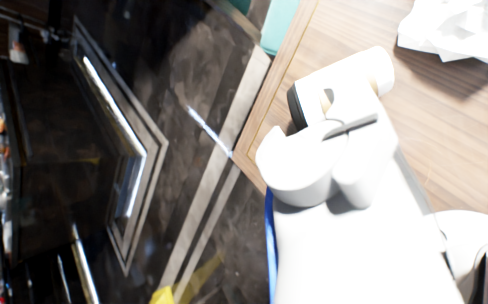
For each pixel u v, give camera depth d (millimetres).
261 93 304
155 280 1889
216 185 1361
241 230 1242
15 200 1343
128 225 2204
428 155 193
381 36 212
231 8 482
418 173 198
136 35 1965
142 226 2011
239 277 1263
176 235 1661
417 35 184
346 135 78
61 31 3629
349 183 60
